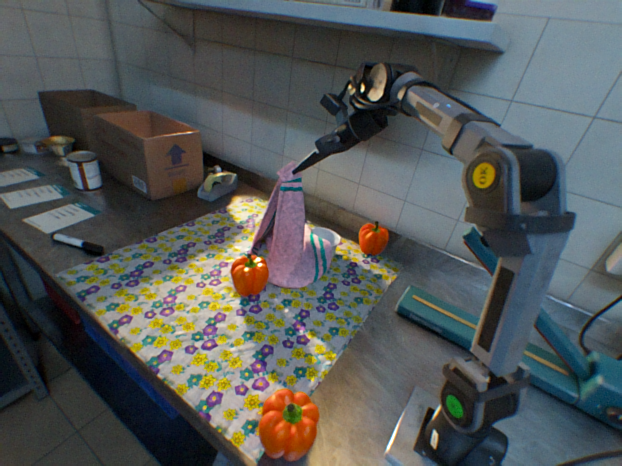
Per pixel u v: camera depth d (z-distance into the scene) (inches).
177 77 48.78
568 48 23.67
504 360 14.02
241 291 26.38
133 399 45.27
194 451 40.86
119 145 38.78
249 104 42.81
